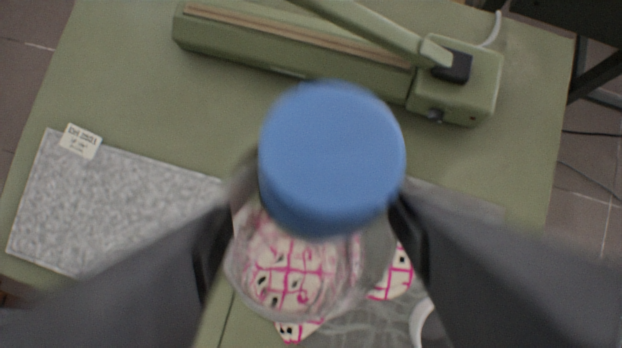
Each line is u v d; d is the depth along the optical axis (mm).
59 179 581
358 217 77
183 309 69
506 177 576
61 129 596
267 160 78
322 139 80
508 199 572
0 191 1460
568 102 1308
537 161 579
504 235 61
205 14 552
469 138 585
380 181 79
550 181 575
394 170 80
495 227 65
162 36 615
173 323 64
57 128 597
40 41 1545
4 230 576
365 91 568
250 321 554
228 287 560
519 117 589
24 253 566
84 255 565
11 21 1562
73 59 612
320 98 83
